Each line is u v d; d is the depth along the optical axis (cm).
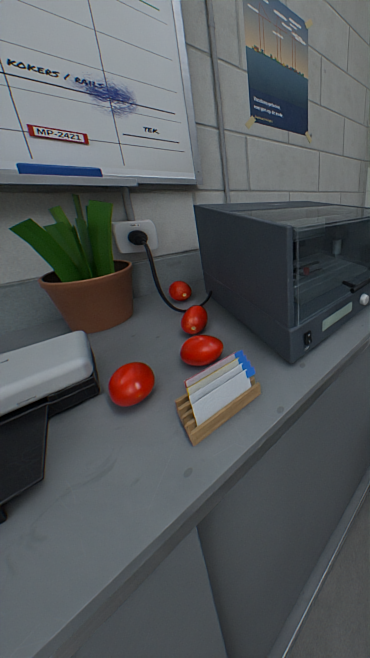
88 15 45.0
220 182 75.2
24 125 42.0
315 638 60.7
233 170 77.8
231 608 38.6
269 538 43.5
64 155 46.4
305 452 47.5
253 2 71.3
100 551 19.8
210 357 38.6
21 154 42.4
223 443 28.4
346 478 73.1
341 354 44.3
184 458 26.7
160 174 59.5
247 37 72.1
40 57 41.8
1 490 21.3
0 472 22.6
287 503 46.1
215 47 64.3
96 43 46.5
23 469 22.9
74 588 18.0
